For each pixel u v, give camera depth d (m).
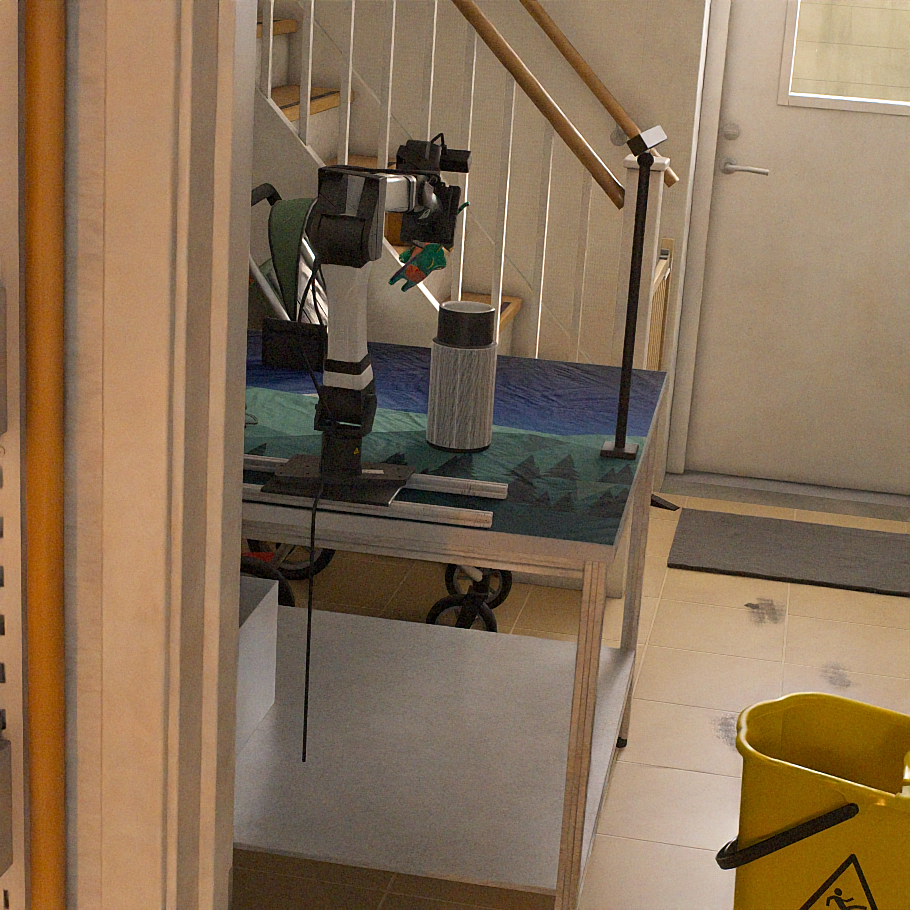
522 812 3.091
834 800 2.857
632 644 3.817
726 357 5.735
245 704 3.245
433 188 2.900
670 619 4.626
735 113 5.527
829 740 3.163
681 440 5.791
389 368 3.571
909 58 6.967
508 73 4.464
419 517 2.688
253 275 4.014
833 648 4.504
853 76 7.027
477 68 5.414
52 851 1.129
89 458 1.093
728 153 5.563
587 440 3.162
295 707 3.440
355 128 5.492
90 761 1.150
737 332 5.707
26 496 1.069
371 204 2.628
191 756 1.163
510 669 3.678
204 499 1.129
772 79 5.477
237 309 1.114
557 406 3.370
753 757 2.908
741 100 5.512
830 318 5.637
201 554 1.136
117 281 1.046
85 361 1.076
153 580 1.093
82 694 1.138
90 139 1.038
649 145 2.878
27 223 1.018
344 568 4.837
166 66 1.005
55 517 1.068
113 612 1.104
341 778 3.170
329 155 5.360
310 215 4.354
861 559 5.143
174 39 1.002
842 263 5.584
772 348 5.698
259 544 4.706
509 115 4.492
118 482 1.080
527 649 3.784
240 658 3.177
